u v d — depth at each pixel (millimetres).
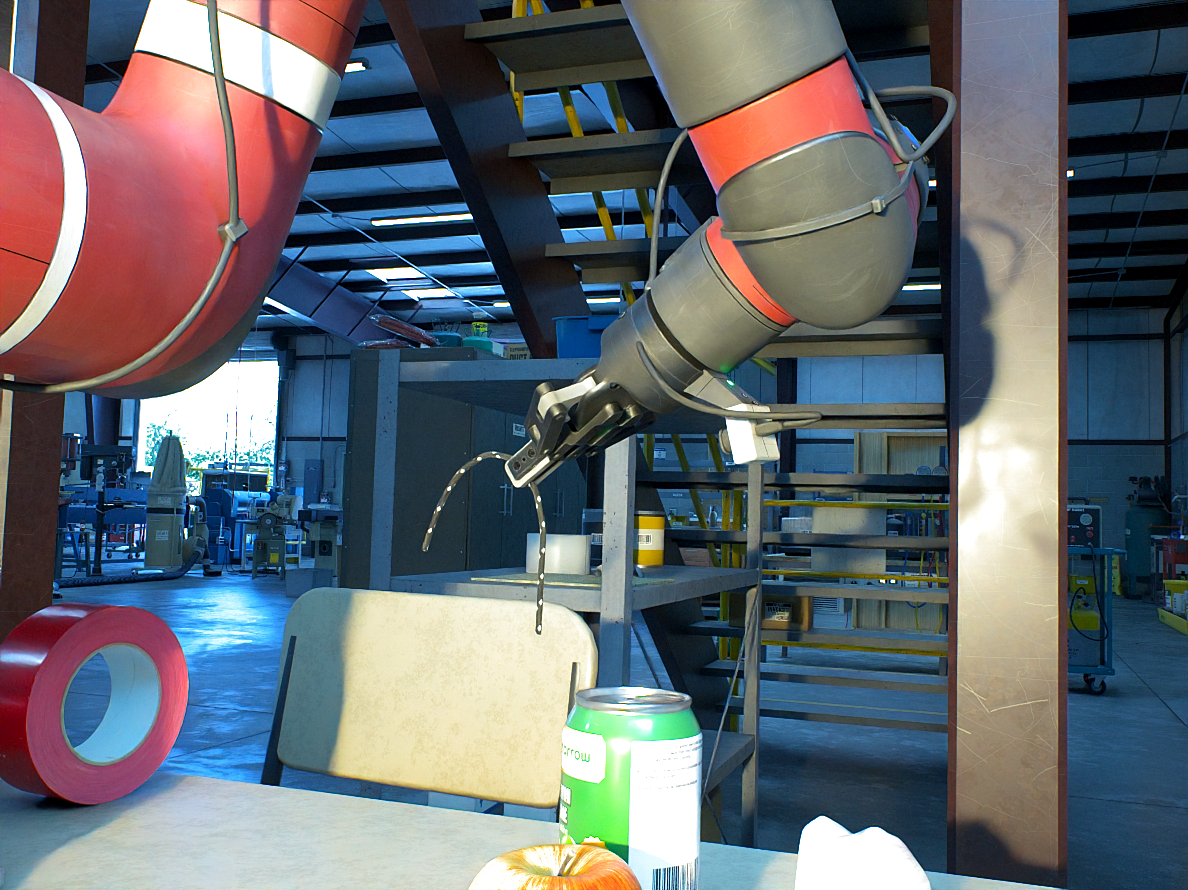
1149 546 16737
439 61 2334
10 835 663
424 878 607
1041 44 1019
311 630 1243
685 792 499
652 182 2820
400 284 19872
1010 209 1017
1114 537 18019
